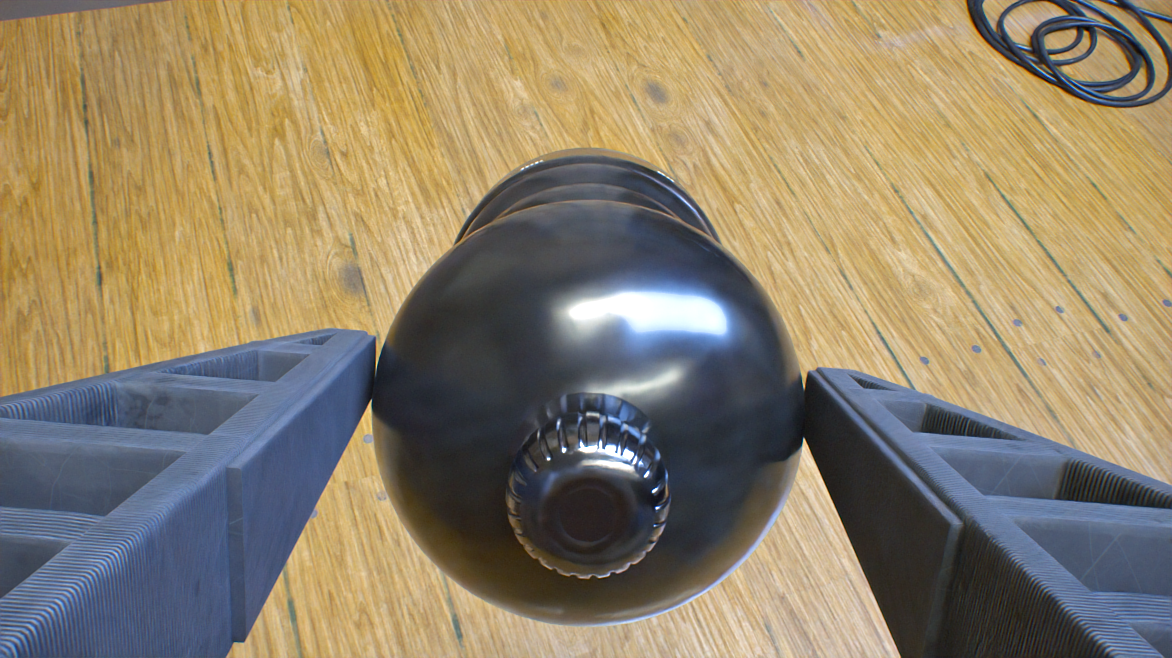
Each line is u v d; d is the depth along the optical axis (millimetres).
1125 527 68
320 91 598
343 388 95
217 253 518
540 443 83
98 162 548
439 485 96
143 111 574
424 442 96
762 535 104
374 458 456
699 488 94
